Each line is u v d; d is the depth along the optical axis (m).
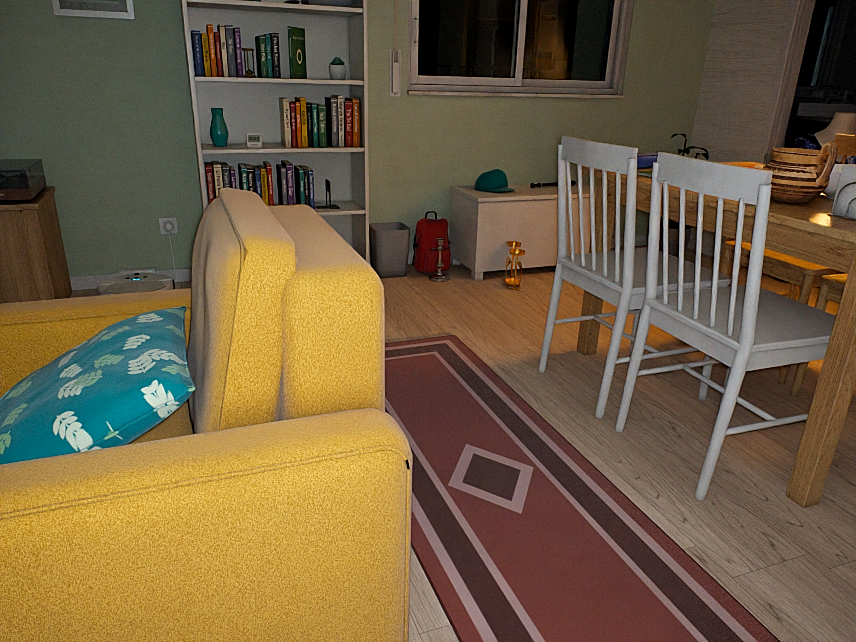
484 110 3.625
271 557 0.838
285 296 0.872
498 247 3.483
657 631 1.305
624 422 2.037
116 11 2.833
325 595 0.892
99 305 1.301
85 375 0.989
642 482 1.796
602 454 1.924
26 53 2.779
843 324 1.541
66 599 0.759
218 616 0.843
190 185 3.208
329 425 0.883
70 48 2.829
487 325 2.890
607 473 1.832
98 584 0.766
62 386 0.984
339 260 0.933
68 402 0.946
